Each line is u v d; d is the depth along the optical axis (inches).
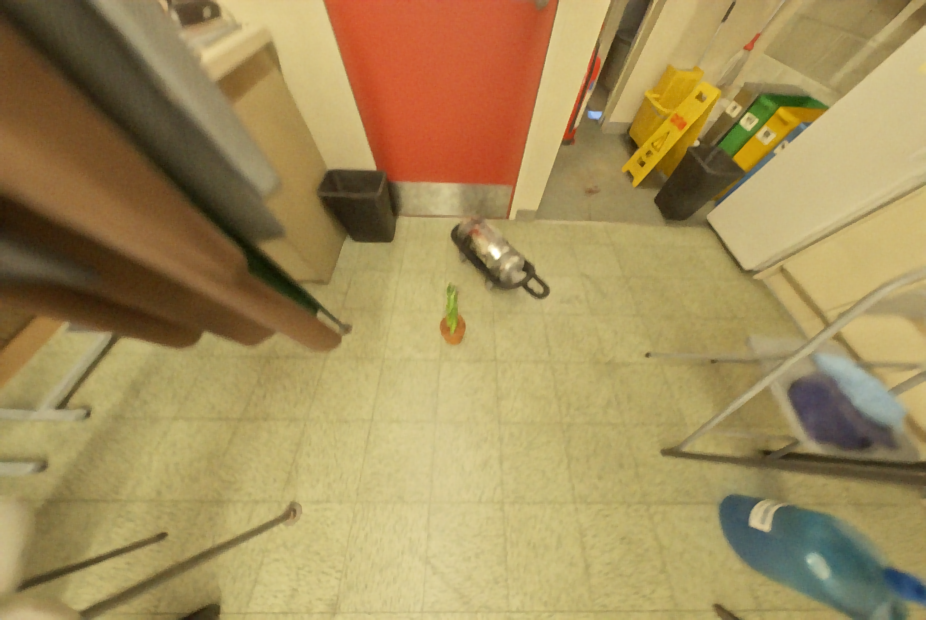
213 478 36.29
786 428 42.38
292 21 35.18
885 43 53.08
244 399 42.00
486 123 46.67
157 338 24.20
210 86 12.83
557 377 45.68
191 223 12.01
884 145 39.54
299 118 44.05
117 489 35.29
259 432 39.54
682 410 43.37
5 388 41.69
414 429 40.47
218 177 16.34
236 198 17.74
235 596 30.35
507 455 38.99
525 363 46.87
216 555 23.40
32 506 34.05
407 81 41.18
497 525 34.59
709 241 65.95
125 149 9.72
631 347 49.28
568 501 36.24
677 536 34.60
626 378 46.00
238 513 34.36
